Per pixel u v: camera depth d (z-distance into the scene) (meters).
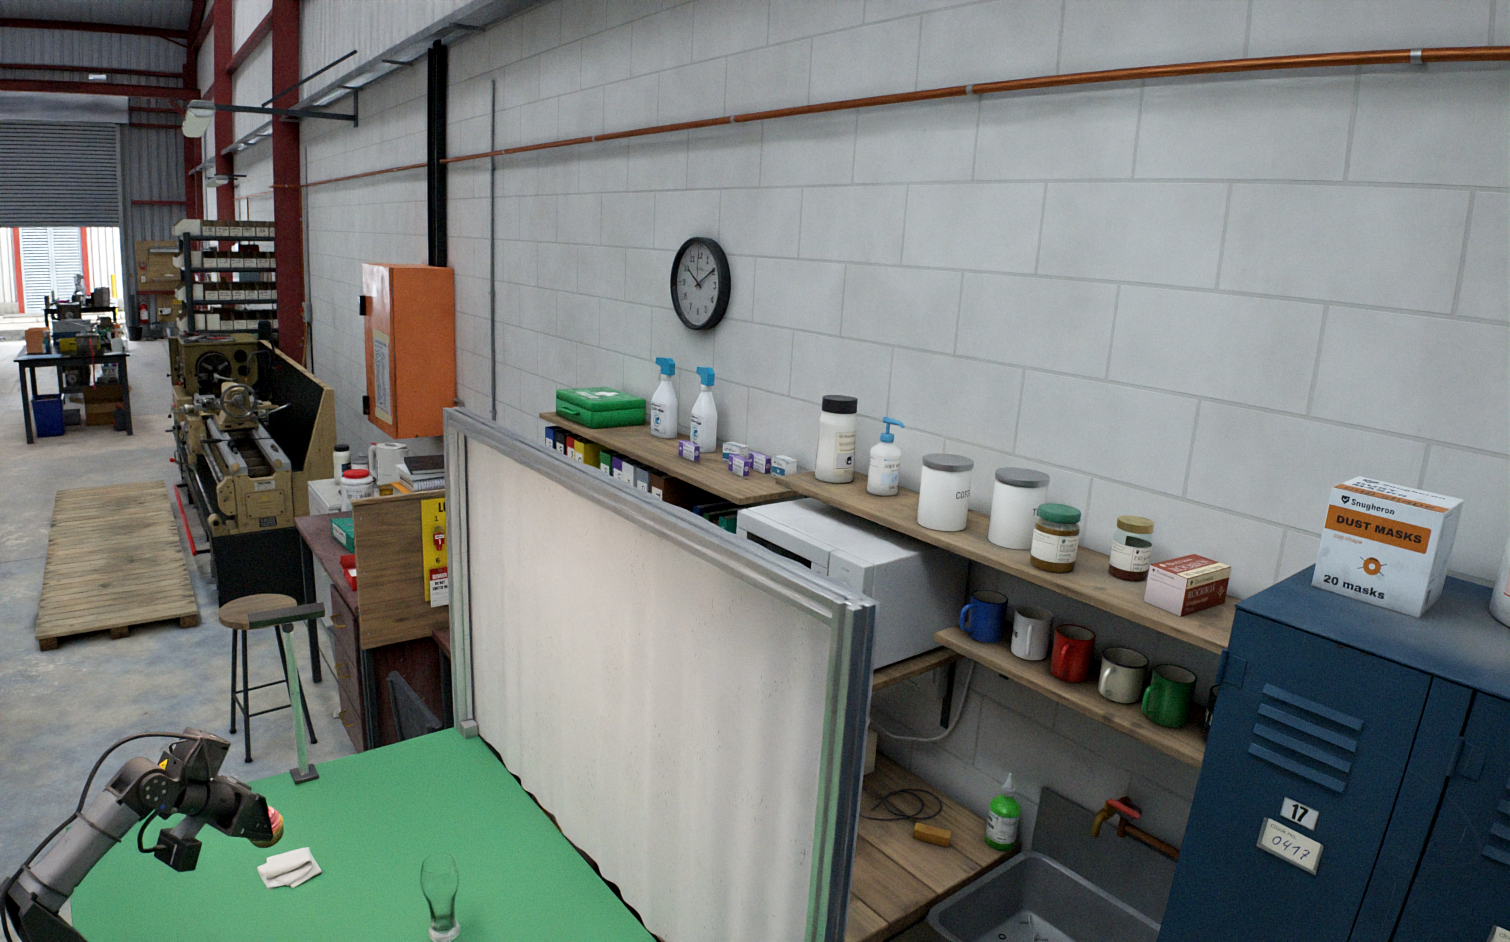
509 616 2.094
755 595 1.322
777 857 1.350
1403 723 0.982
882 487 2.139
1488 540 1.257
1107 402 1.771
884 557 1.901
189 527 6.270
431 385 4.786
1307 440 1.470
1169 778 1.732
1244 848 1.153
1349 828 1.038
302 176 7.818
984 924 1.899
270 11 8.313
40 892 1.033
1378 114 1.318
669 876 1.634
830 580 1.190
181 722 3.778
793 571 1.208
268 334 6.111
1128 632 1.782
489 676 2.261
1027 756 2.014
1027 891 1.980
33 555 5.479
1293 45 1.408
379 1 5.655
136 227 16.026
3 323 17.997
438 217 4.715
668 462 2.638
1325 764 1.060
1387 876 1.001
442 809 2.026
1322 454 1.452
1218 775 1.177
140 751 3.522
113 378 10.554
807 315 2.473
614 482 1.594
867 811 2.113
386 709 3.381
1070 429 1.845
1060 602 1.906
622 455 2.892
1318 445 1.456
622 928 1.702
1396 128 1.300
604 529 1.679
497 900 1.749
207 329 8.074
